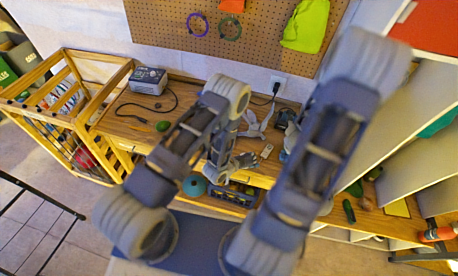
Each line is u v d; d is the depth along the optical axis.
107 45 1.213
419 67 0.815
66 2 1.026
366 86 0.256
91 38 1.193
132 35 1.093
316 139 0.299
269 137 1.082
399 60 0.231
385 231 1.257
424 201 1.345
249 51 1.018
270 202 0.323
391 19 0.502
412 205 1.380
